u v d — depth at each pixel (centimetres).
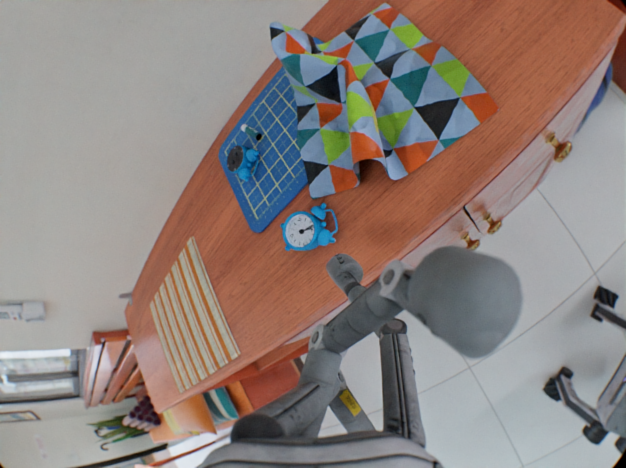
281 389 112.9
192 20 27.0
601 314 50.6
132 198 45.5
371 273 26.8
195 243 46.0
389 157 25.8
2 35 12.1
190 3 24.9
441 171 23.0
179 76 32.9
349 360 119.1
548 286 72.4
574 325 63.7
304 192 32.3
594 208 62.2
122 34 23.3
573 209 67.9
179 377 49.2
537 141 21.4
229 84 38.4
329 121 29.5
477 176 21.0
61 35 18.1
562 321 67.1
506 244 84.0
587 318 60.6
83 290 56.4
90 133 31.1
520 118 18.4
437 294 5.6
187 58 31.3
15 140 22.9
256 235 36.7
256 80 40.1
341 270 20.3
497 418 75.4
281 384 114.9
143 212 49.8
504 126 19.4
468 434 81.0
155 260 57.3
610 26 10.3
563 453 52.0
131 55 26.3
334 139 29.1
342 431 116.8
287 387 115.8
